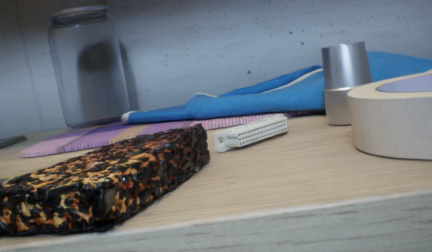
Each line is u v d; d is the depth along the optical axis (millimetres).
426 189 169
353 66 302
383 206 170
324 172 209
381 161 212
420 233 170
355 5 571
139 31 593
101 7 511
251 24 582
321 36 578
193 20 587
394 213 170
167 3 586
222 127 389
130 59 598
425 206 168
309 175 209
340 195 176
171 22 589
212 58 591
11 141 516
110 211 181
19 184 195
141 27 592
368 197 170
